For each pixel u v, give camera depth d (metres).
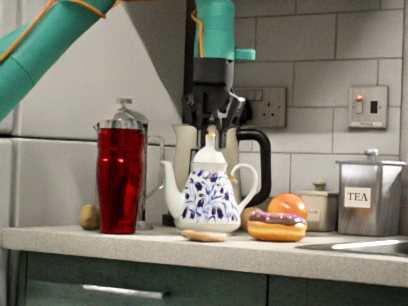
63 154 2.234
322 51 2.400
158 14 2.485
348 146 2.359
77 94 2.265
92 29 2.299
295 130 2.432
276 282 1.786
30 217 2.159
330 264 1.688
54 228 2.107
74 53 2.254
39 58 1.759
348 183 2.216
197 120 2.088
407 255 1.686
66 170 2.242
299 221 1.939
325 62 2.396
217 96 2.058
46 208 2.196
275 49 2.466
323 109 2.395
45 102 2.187
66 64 2.235
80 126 2.275
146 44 2.451
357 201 2.203
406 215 2.269
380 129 2.319
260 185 2.478
